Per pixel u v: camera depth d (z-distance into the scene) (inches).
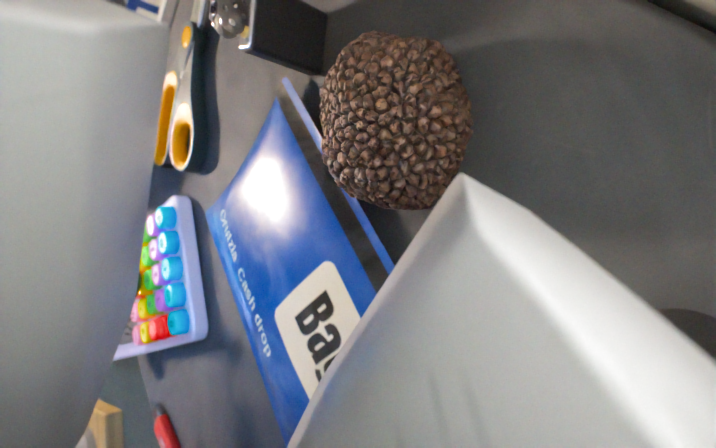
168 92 12.27
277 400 8.05
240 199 8.81
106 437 16.01
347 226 6.68
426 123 4.44
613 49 4.34
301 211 7.25
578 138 4.59
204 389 11.33
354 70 4.71
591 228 4.50
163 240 11.24
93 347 2.24
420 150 4.51
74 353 1.98
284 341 7.47
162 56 2.03
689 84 3.90
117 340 2.96
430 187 4.89
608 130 4.38
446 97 4.63
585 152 4.54
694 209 3.87
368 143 4.56
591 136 4.49
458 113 4.69
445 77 4.79
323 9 7.70
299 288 7.17
